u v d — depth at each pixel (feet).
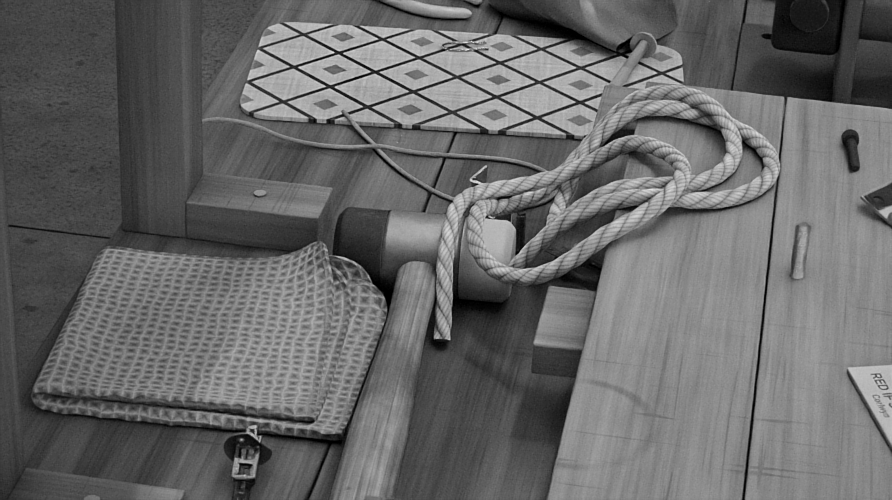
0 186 3.202
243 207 4.258
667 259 3.772
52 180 8.840
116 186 8.817
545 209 4.476
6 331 3.307
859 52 5.174
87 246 8.383
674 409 3.363
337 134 4.735
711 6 5.445
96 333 3.912
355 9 5.333
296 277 4.101
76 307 3.981
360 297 4.062
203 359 3.866
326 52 5.076
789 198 3.988
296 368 3.854
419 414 3.802
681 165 3.930
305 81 4.934
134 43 4.121
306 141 4.667
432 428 3.766
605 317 3.594
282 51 5.071
